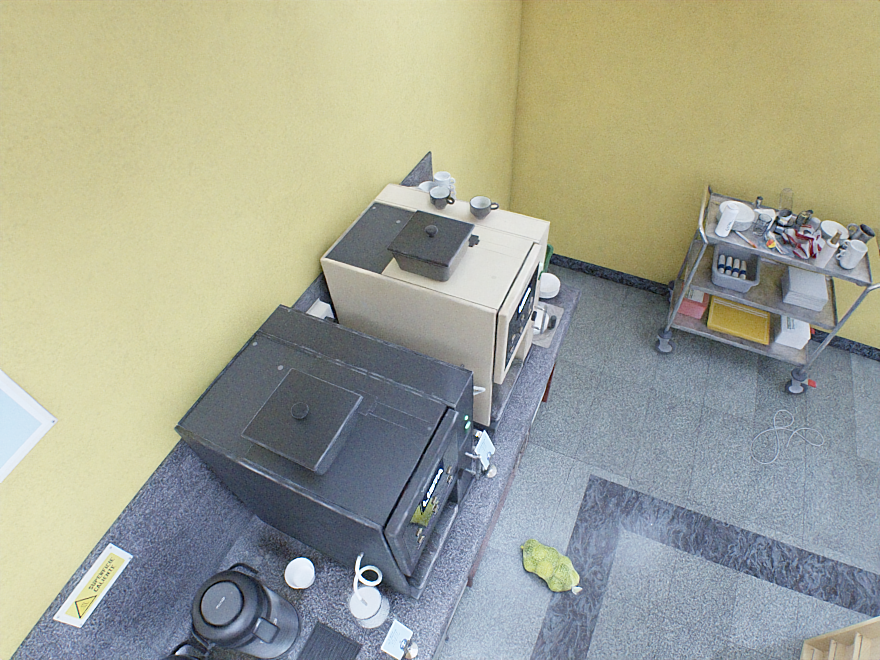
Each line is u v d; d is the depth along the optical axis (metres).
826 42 1.909
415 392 1.081
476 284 1.285
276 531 1.495
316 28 1.138
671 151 2.590
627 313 3.218
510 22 2.293
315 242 1.426
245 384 1.112
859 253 2.102
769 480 2.452
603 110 2.590
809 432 2.615
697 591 2.134
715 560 2.216
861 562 2.149
